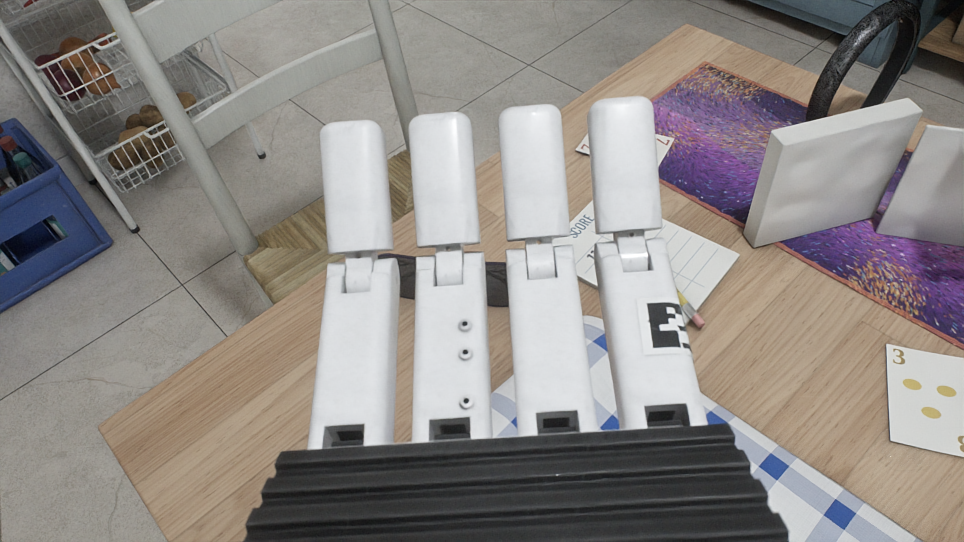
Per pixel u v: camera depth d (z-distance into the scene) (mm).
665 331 138
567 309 143
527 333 141
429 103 2101
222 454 560
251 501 532
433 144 153
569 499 97
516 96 2082
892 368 550
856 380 548
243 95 1020
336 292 151
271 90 1049
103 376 1561
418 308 147
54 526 1342
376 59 1121
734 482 98
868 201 631
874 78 1975
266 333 635
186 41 937
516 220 152
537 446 110
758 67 819
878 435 518
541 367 136
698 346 582
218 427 576
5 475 1424
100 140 1987
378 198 154
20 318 1698
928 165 572
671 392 131
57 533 1332
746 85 799
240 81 2277
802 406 538
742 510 94
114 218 1902
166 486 546
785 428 528
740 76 810
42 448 1456
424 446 112
